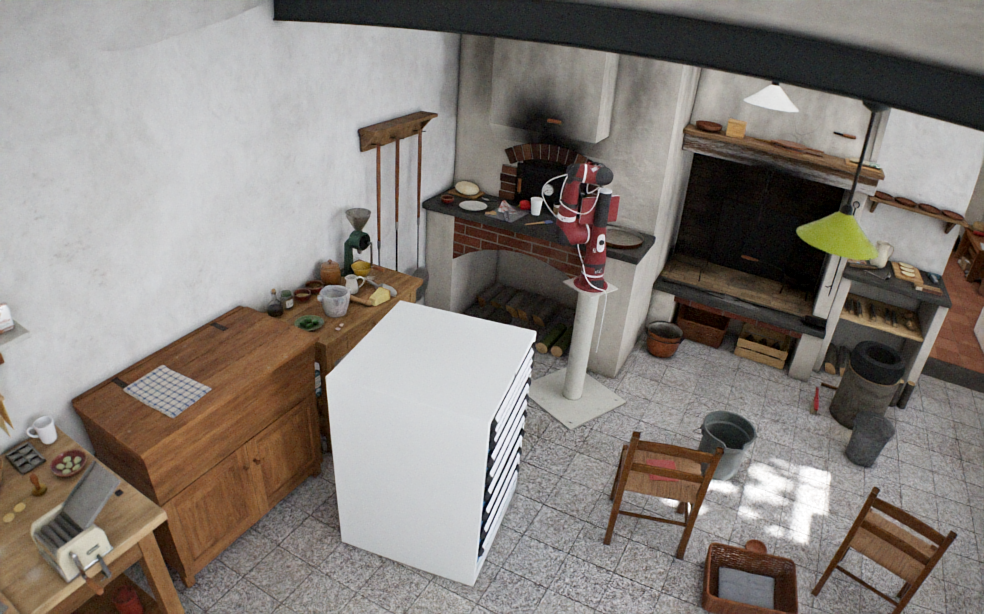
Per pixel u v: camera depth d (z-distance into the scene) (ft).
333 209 12.084
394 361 8.722
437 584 9.316
